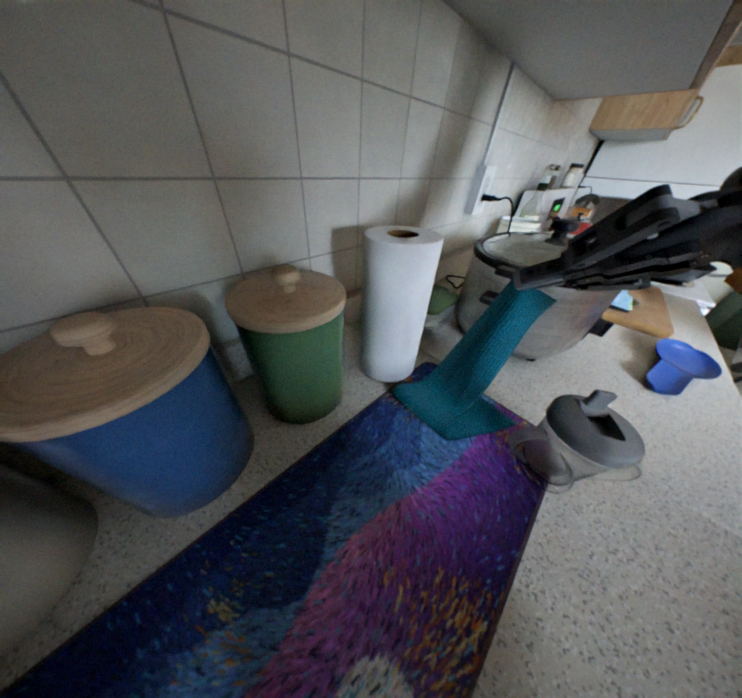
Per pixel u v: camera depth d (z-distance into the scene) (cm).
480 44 41.1
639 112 106.8
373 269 27.6
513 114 60.3
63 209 18.6
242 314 21.0
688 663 17.5
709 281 224.8
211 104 21.6
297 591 19.3
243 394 35.0
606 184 157.7
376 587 19.7
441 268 70.5
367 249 27.3
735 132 120.4
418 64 34.5
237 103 22.8
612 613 19.4
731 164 124.7
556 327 36.8
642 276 18.6
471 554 21.7
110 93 17.6
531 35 39.6
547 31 38.1
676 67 47.5
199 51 19.6
